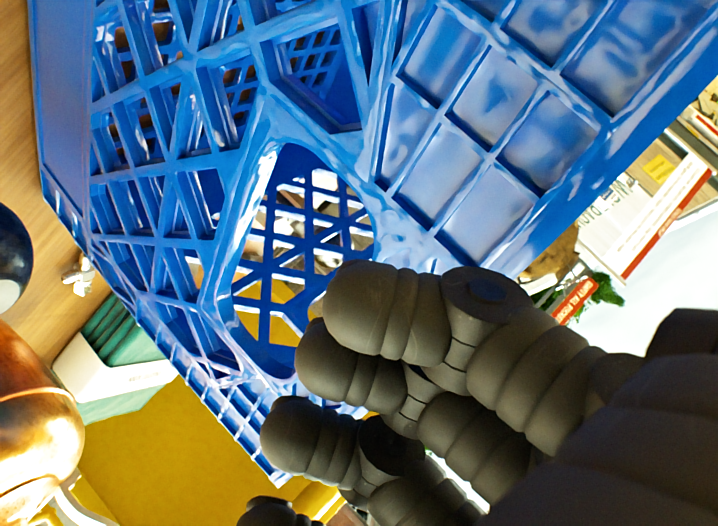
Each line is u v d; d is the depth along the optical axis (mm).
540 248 110
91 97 217
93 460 974
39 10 220
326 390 80
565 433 55
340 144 135
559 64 90
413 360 69
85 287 443
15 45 242
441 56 108
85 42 200
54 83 242
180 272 240
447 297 66
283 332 1318
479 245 124
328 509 1079
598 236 6930
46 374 323
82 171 260
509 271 118
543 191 107
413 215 131
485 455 71
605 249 7050
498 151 107
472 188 117
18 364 301
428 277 70
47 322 460
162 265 247
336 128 139
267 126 150
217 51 149
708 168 3599
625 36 83
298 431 83
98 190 268
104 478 961
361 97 123
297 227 619
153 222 227
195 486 1016
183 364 290
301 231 620
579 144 97
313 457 83
